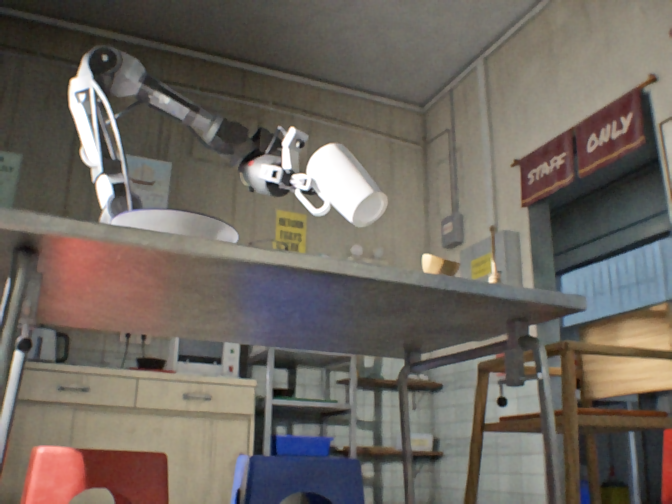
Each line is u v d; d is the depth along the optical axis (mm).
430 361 1361
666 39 2846
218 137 1236
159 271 886
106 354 3576
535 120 3667
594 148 3135
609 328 1472
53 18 3961
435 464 4128
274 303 1048
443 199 4495
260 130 1282
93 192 3792
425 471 4126
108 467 1329
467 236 4159
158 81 1210
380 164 4638
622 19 3118
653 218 5616
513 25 3970
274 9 3900
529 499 3279
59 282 958
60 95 3870
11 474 2834
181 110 1222
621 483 5381
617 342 1442
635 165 5766
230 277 906
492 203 3906
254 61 4427
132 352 3633
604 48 3215
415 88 4699
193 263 846
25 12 3900
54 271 900
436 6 3831
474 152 4212
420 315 1109
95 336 3579
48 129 3787
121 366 3542
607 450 5726
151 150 4002
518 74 3872
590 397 1504
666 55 2837
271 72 4470
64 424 2978
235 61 4383
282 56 4365
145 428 3130
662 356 1257
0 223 728
